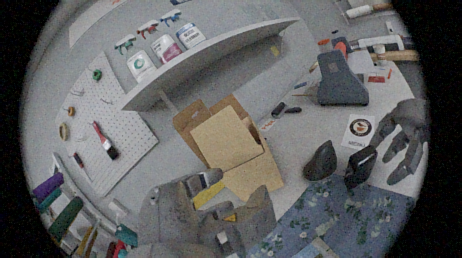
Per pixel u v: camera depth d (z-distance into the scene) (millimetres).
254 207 71
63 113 233
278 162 351
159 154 521
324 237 96
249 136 221
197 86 561
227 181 265
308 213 164
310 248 95
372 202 63
